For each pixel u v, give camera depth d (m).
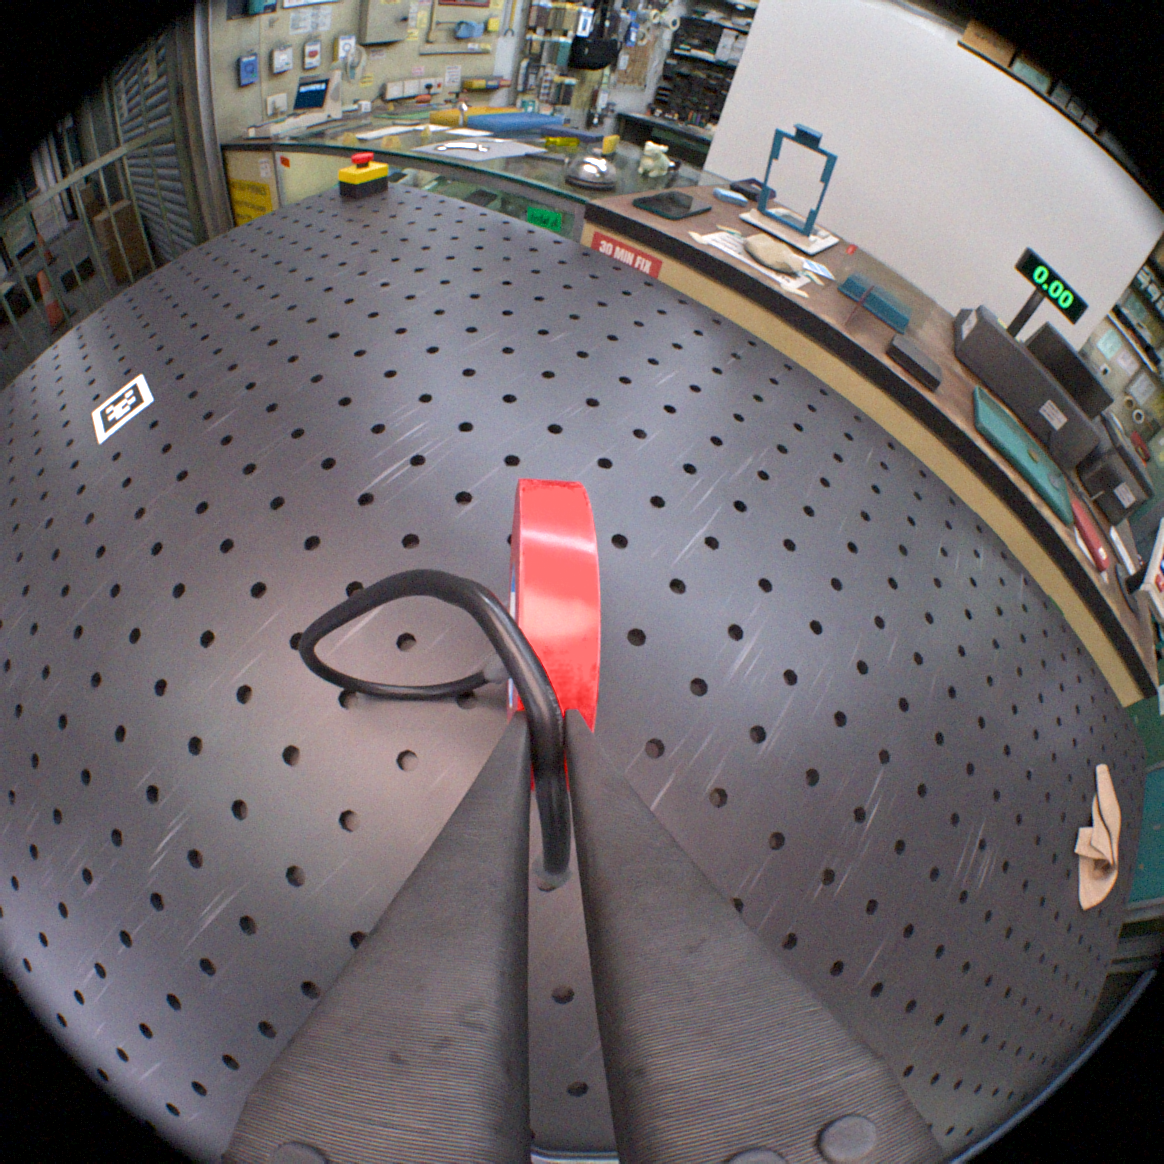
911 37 0.341
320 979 0.177
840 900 0.241
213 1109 0.097
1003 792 0.291
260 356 0.380
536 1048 0.179
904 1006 0.199
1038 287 0.387
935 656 0.344
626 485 0.365
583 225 0.586
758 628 0.326
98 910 0.146
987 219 0.588
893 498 0.427
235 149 0.826
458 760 0.255
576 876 0.234
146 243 0.942
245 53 0.597
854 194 0.777
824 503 0.399
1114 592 0.398
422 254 0.504
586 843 0.061
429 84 1.245
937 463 0.499
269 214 0.565
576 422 0.389
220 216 1.082
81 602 0.237
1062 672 0.373
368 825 0.228
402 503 0.326
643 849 0.056
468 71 1.334
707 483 0.382
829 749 0.292
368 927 0.200
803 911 0.236
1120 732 0.353
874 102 0.550
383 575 0.298
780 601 0.340
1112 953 0.190
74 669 0.215
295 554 0.294
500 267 0.505
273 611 0.273
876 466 0.445
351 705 0.268
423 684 0.271
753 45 0.583
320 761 0.238
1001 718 0.327
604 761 0.085
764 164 0.856
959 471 0.481
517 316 0.454
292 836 0.214
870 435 0.471
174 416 0.331
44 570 0.236
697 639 0.315
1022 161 0.411
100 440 0.304
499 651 0.112
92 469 0.289
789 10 0.446
